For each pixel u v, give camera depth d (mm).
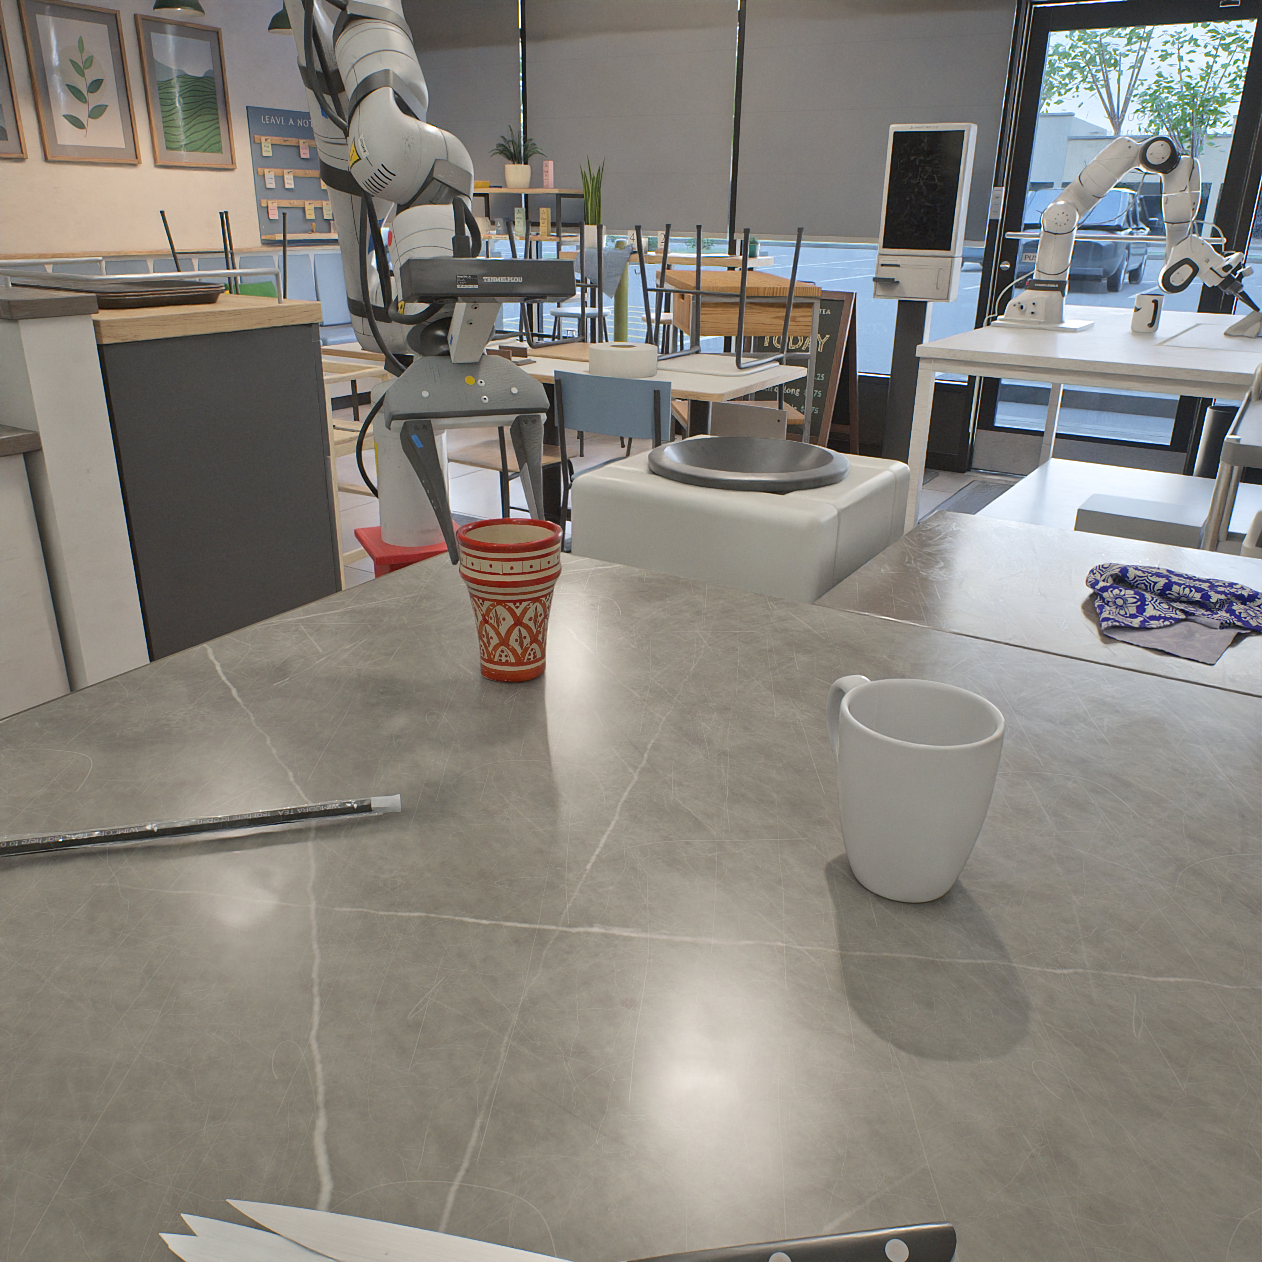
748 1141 423
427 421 831
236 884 576
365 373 3611
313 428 2168
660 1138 424
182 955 521
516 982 507
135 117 5799
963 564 1154
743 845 620
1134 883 591
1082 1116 438
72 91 5475
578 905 564
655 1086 449
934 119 5039
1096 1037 480
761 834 631
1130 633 968
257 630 917
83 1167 406
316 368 2142
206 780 679
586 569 1086
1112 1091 450
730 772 700
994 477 5421
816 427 5265
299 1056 461
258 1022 480
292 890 572
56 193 5525
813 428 5274
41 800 653
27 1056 458
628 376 3388
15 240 5401
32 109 5340
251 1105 436
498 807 654
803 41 5244
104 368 1766
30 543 1727
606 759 713
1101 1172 412
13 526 1697
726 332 4102
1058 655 924
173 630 1982
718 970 518
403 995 498
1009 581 1104
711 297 4022
